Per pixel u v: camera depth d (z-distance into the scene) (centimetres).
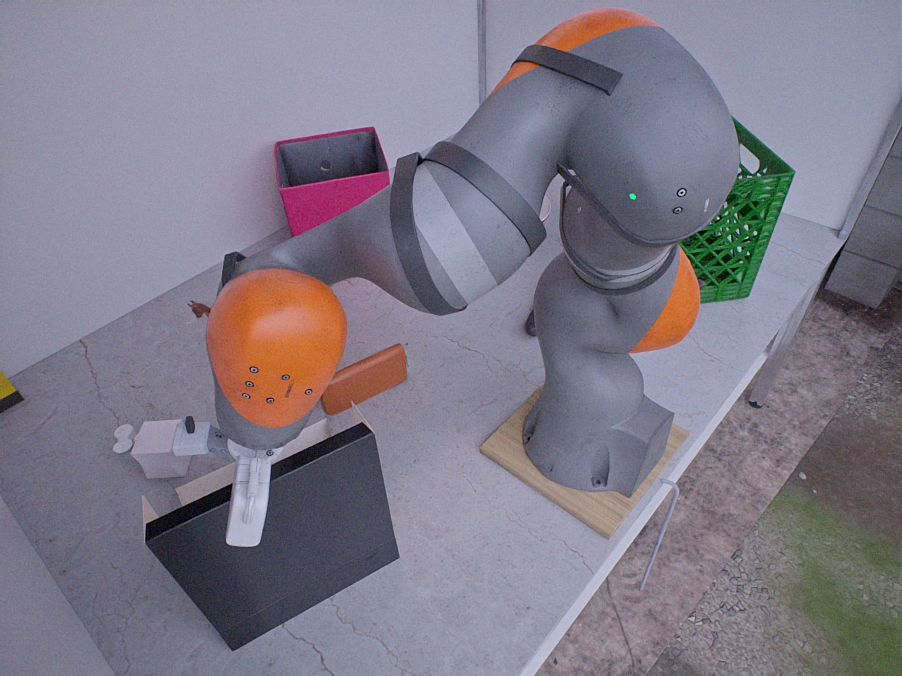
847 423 207.0
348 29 172.3
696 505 187.8
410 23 187.8
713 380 131.3
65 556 110.3
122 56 132.9
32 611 76.2
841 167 159.0
